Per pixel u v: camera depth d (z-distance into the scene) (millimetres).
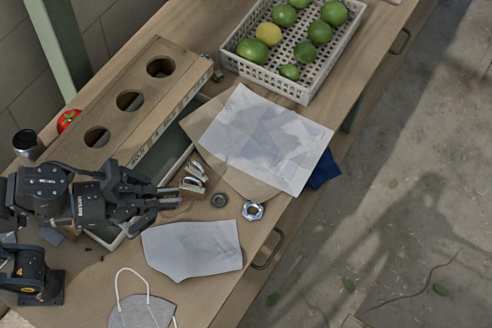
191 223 1230
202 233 1225
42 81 1548
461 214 2213
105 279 1172
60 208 794
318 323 1984
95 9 1601
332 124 1384
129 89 1262
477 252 2130
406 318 1996
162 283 1170
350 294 2040
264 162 1323
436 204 2234
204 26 1543
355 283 2062
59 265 1184
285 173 1309
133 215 870
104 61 1780
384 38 1535
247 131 1367
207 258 1179
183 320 1131
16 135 1208
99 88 1428
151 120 1217
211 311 1142
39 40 1356
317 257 2112
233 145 1345
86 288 1160
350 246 2137
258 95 1421
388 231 2171
